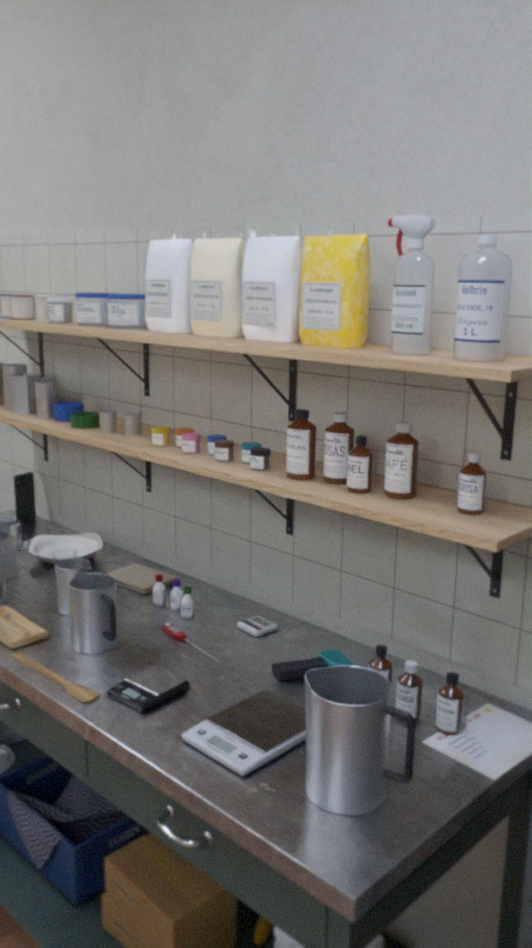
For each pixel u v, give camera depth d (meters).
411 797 1.326
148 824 1.509
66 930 1.944
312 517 1.948
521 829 1.601
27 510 2.749
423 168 1.605
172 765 1.403
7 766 2.536
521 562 1.583
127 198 2.254
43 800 2.365
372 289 1.726
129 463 2.429
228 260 1.804
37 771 2.560
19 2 2.466
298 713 1.529
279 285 1.697
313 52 1.745
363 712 1.240
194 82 2.005
